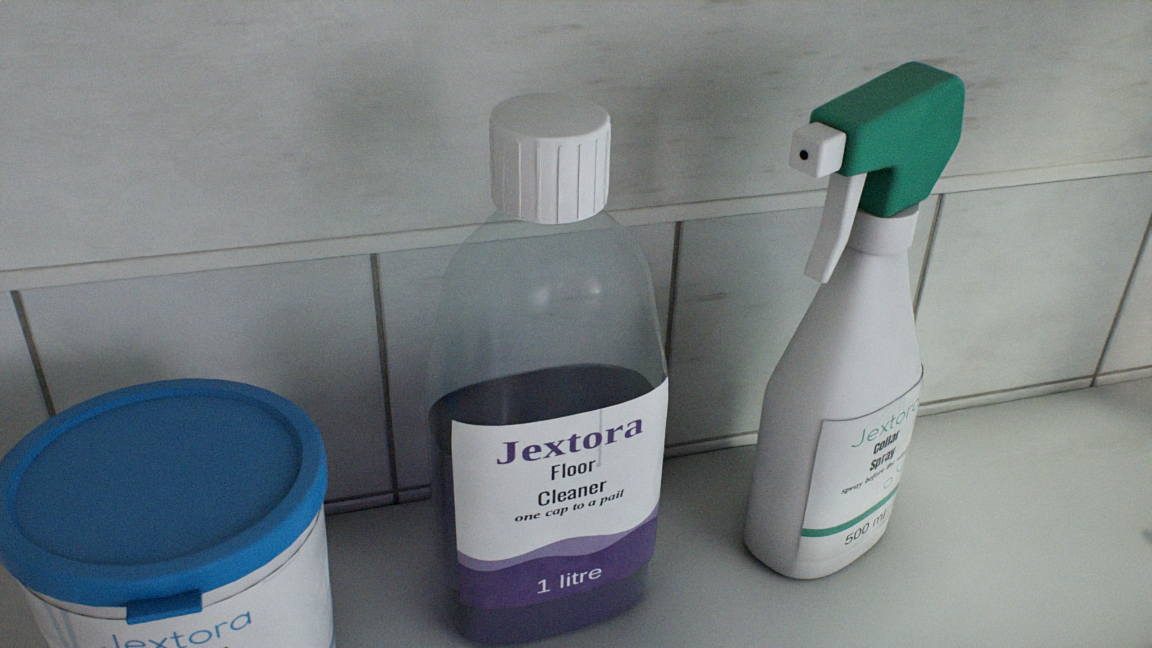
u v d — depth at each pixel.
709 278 0.592
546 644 0.534
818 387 0.514
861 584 0.578
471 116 0.500
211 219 0.490
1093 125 0.615
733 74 0.528
